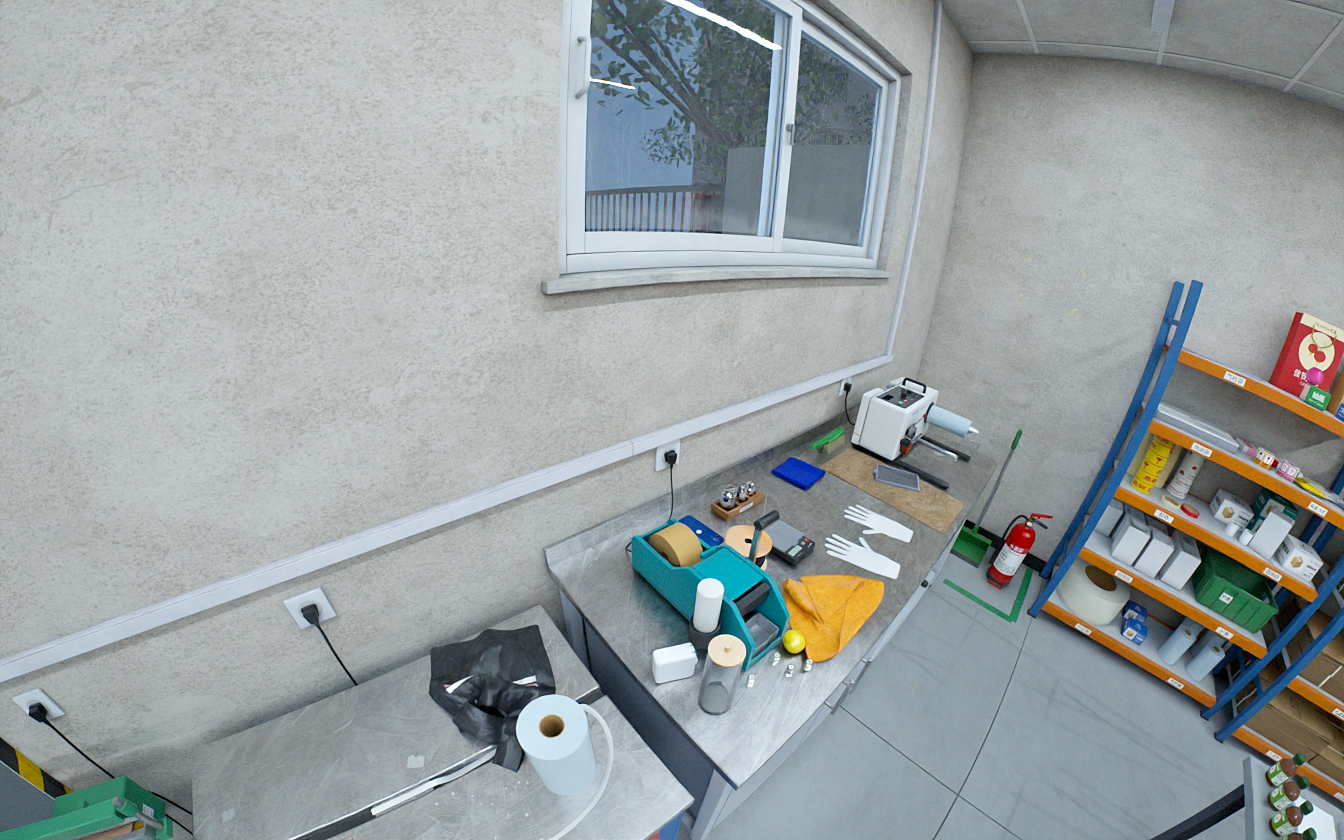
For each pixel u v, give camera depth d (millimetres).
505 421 842
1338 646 581
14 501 238
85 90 177
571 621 1147
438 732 670
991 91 1590
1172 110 979
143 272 330
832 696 1098
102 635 361
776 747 674
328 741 593
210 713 548
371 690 715
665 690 778
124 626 392
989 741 1261
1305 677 654
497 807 567
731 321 1167
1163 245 1234
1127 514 1529
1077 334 1686
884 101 1360
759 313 1232
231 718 586
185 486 456
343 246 522
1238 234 941
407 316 635
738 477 1481
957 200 1962
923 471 1544
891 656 1674
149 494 414
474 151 590
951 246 2079
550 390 885
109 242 281
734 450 1426
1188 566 1207
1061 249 1628
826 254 1487
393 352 642
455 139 562
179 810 496
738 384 1299
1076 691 1378
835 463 1593
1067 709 1311
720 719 726
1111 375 1594
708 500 1356
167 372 397
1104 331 1573
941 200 1839
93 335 300
